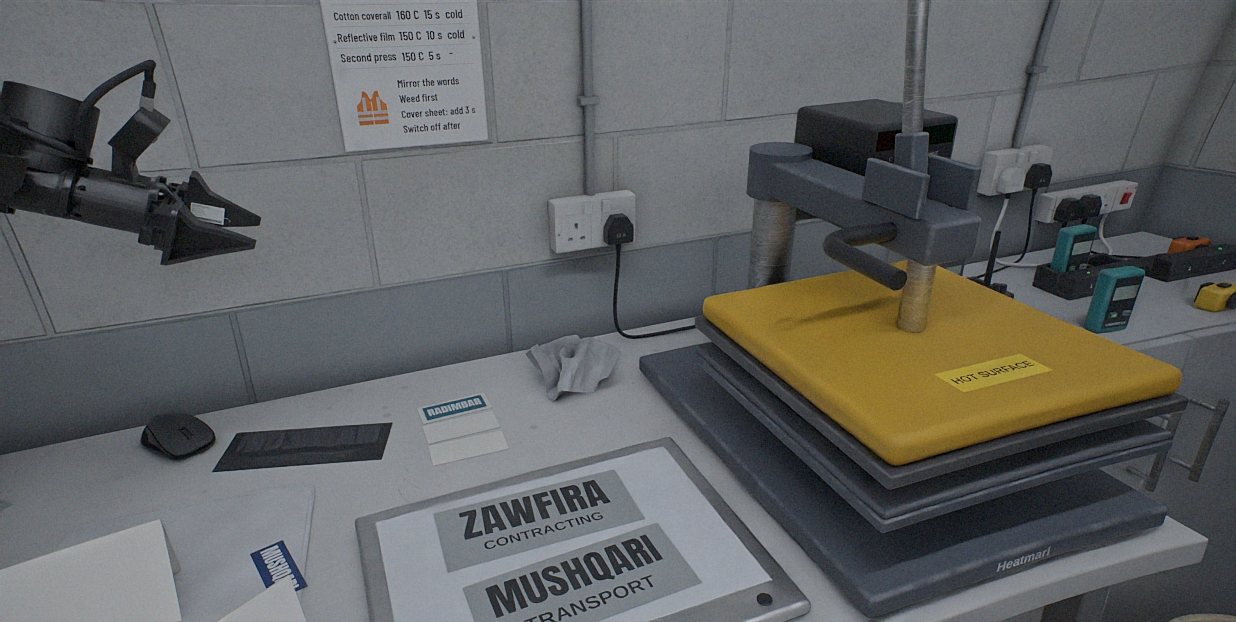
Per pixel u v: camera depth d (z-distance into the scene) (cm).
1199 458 144.4
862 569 80.1
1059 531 85.7
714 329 100.0
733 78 130.5
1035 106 159.7
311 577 85.3
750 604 78.3
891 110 109.7
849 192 94.0
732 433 102.4
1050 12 149.9
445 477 100.8
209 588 84.1
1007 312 96.3
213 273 110.7
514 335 133.4
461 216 121.3
